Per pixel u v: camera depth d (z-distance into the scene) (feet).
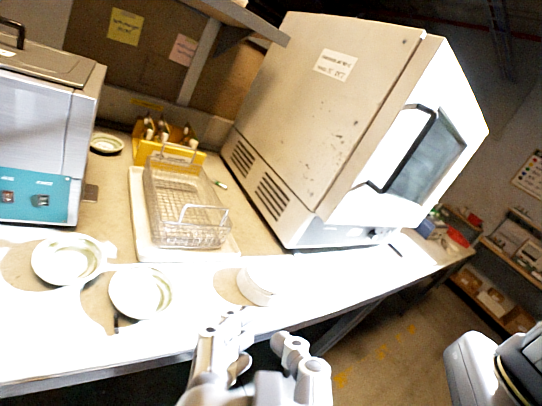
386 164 1.650
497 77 10.557
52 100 0.836
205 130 3.111
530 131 9.386
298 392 0.563
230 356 0.714
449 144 2.542
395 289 2.371
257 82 2.602
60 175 1.008
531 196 9.127
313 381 0.585
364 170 1.560
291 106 2.123
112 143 2.088
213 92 2.985
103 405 2.468
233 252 1.698
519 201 9.492
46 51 1.073
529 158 9.309
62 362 0.725
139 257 1.256
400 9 14.620
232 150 2.795
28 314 0.785
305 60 2.060
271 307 1.454
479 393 0.968
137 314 0.987
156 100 2.607
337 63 1.778
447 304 9.079
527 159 9.366
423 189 2.563
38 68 0.847
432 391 4.871
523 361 1.076
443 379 5.342
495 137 10.374
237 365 0.790
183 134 2.608
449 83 1.467
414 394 4.618
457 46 12.141
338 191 1.661
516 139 9.802
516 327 7.846
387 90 1.447
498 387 0.978
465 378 1.095
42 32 1.819
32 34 1.789
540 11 7.980
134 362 0.856
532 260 8.144
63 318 0.845
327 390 0.568
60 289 0.930
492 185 10.428
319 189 1.773
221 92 3.033
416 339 6.333
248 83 3.126
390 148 1.561
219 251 1.653
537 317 8.320
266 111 2.397
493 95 10.671
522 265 7.791
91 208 1.405
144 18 2.167
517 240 9.254
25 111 0.806
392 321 6.614
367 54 1.580
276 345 0.811
